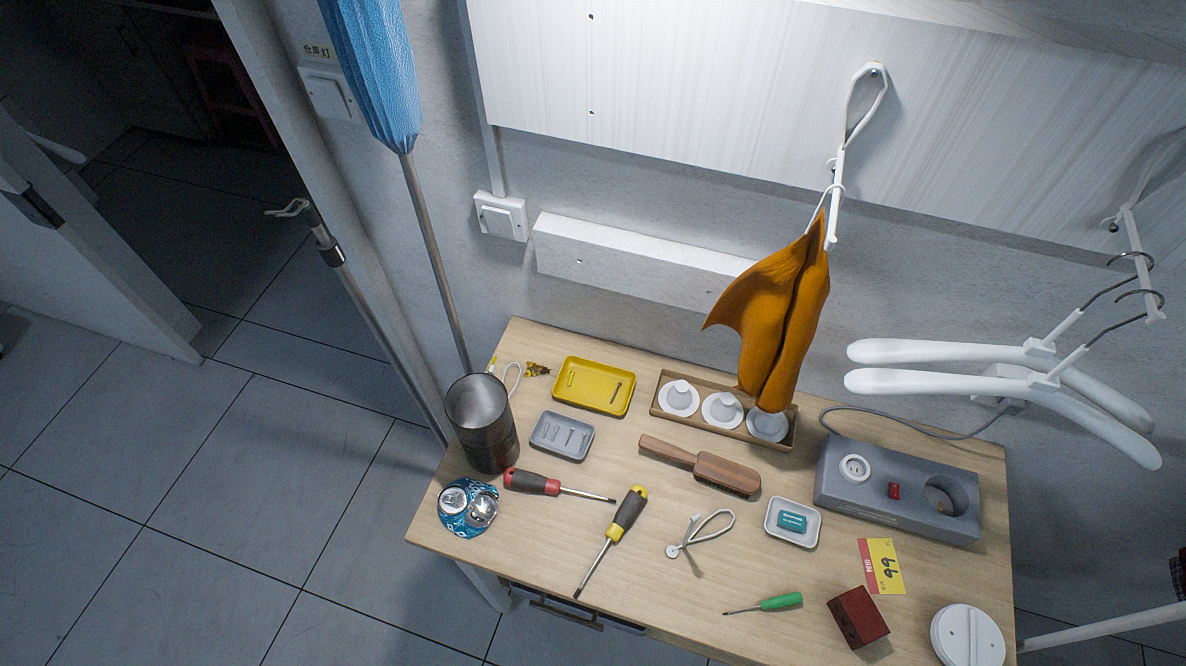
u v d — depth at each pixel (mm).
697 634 926
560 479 1071
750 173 738
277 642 1678
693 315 1085
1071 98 550
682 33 623
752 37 603
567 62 694
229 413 2096
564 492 1058
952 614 899
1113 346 832
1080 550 1326
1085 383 723
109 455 2006
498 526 1024
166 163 2873
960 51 550
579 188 921
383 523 1872
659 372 1196
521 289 1194
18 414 2096
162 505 1907
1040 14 547
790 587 963
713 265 916
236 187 2767
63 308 2171
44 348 2259
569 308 1194
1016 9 550
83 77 2755
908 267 840
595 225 966
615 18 633
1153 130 548
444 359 1570
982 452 1092
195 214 2668
